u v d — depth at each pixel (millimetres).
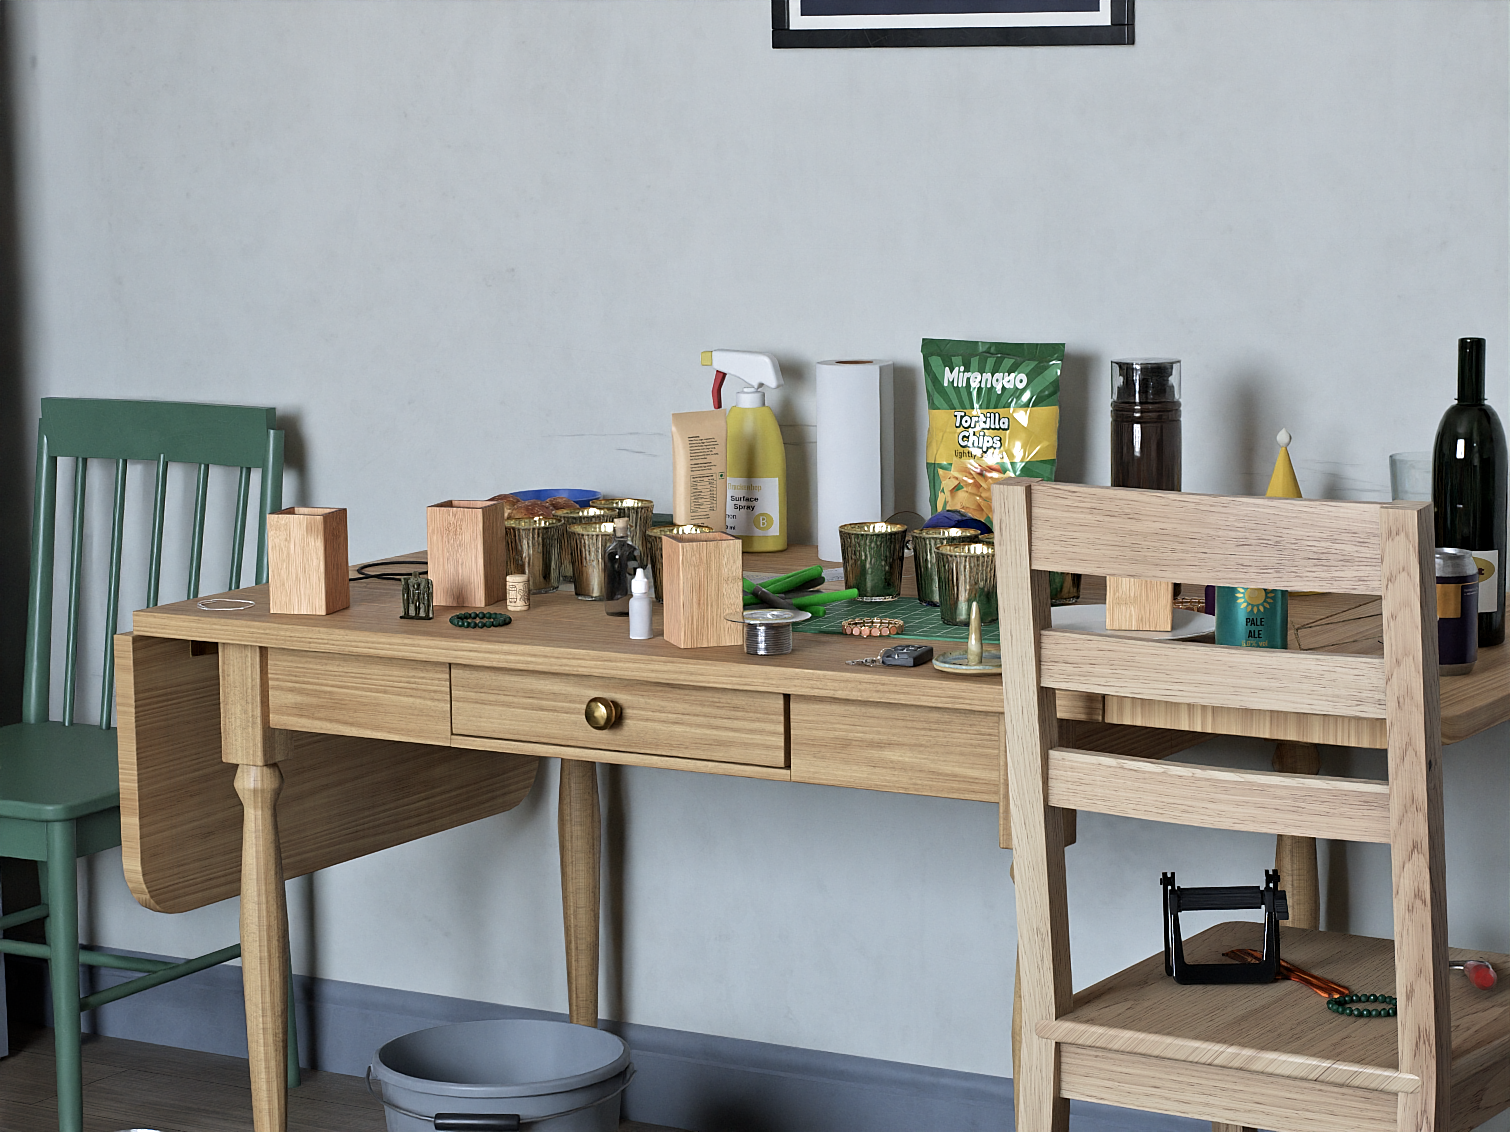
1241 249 4255
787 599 3993
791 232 4552
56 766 4777
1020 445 4292
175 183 5028
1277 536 3264
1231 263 4263
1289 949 3752
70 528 5199
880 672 3672
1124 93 4304
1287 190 4217
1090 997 3581
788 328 4571
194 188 5012
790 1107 4694
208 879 4272
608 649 3830
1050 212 4371
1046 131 4361
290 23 4897
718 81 4577
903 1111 4610
